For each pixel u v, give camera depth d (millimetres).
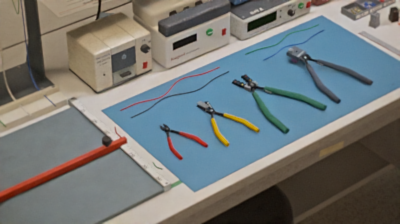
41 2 2675
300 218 2853
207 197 1998
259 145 2134
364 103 2261
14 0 2686
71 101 2253
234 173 2059
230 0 2511
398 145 2776
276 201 2507
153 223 1933
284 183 2963
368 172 3002
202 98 2285
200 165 2079
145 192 1993
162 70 2389
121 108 2255
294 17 2577
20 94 2296
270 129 2182
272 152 2114
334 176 2988
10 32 2545
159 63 2415
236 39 2505
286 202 2513
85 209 1952
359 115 2226
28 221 1924
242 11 2494
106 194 1989
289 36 2511
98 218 1929
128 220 1941
